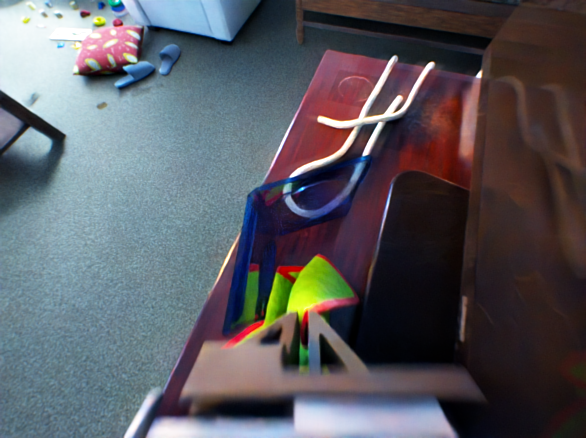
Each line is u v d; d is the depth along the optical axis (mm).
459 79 399
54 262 957
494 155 248
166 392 242
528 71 237
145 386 769
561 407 120
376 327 242
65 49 1542
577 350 121
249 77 1341
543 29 235
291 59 1385
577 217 143
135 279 912
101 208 1047
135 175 1109
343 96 397
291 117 1204
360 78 412
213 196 1042
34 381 791
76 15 1703
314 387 62
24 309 888
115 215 1029
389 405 59
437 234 278
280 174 341
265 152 1123
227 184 1063
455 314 243
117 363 800
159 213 1022
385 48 1381
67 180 1118
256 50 1435
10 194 1102
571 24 200
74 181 1113
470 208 262
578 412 113
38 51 1549
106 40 1350
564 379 123
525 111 222
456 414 61
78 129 1247
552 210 161
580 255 134
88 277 924
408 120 369
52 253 973
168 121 1237
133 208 1038
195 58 1435
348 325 258
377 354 233
